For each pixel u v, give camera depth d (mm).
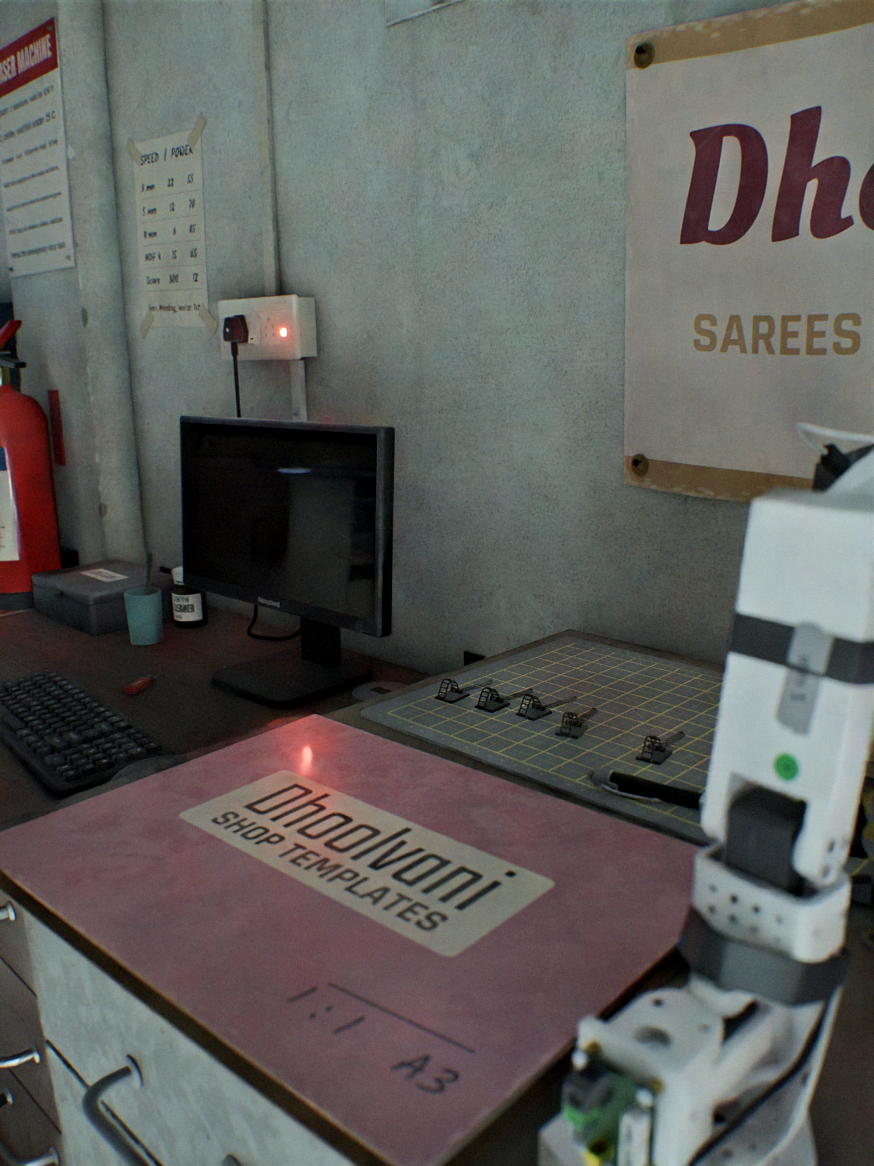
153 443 1714
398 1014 440
